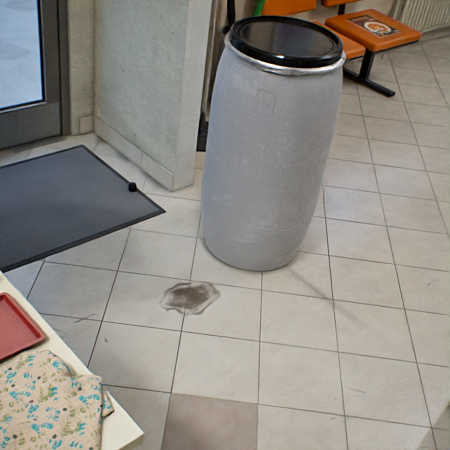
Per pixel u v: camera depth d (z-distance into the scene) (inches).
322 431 91.01
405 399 97.40
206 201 112.40
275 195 105.08
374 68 196.73
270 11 158.18
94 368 94.68
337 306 111.53
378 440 91.06
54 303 103.89
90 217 122.13
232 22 153.42
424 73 198.15
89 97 142.43
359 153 154.70
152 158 133.98
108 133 142.78
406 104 179.37
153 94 126.93
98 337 99.40
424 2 200.11
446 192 145.46
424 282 119.59
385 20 176.78
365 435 91.42
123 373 94.60
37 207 122.53
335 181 143.48
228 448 86.99
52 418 51.70
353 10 187.34
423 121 172.30
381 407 95.64
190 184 134.77
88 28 133.95
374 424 93.09
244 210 107.16
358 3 187.25
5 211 120.40
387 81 190.22
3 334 58.40
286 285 114.16
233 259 114.69
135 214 124.60
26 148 138.16
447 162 156.34
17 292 62.82
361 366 101.42
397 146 159.71
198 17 114.20
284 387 96.23
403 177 148.38
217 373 96.71
